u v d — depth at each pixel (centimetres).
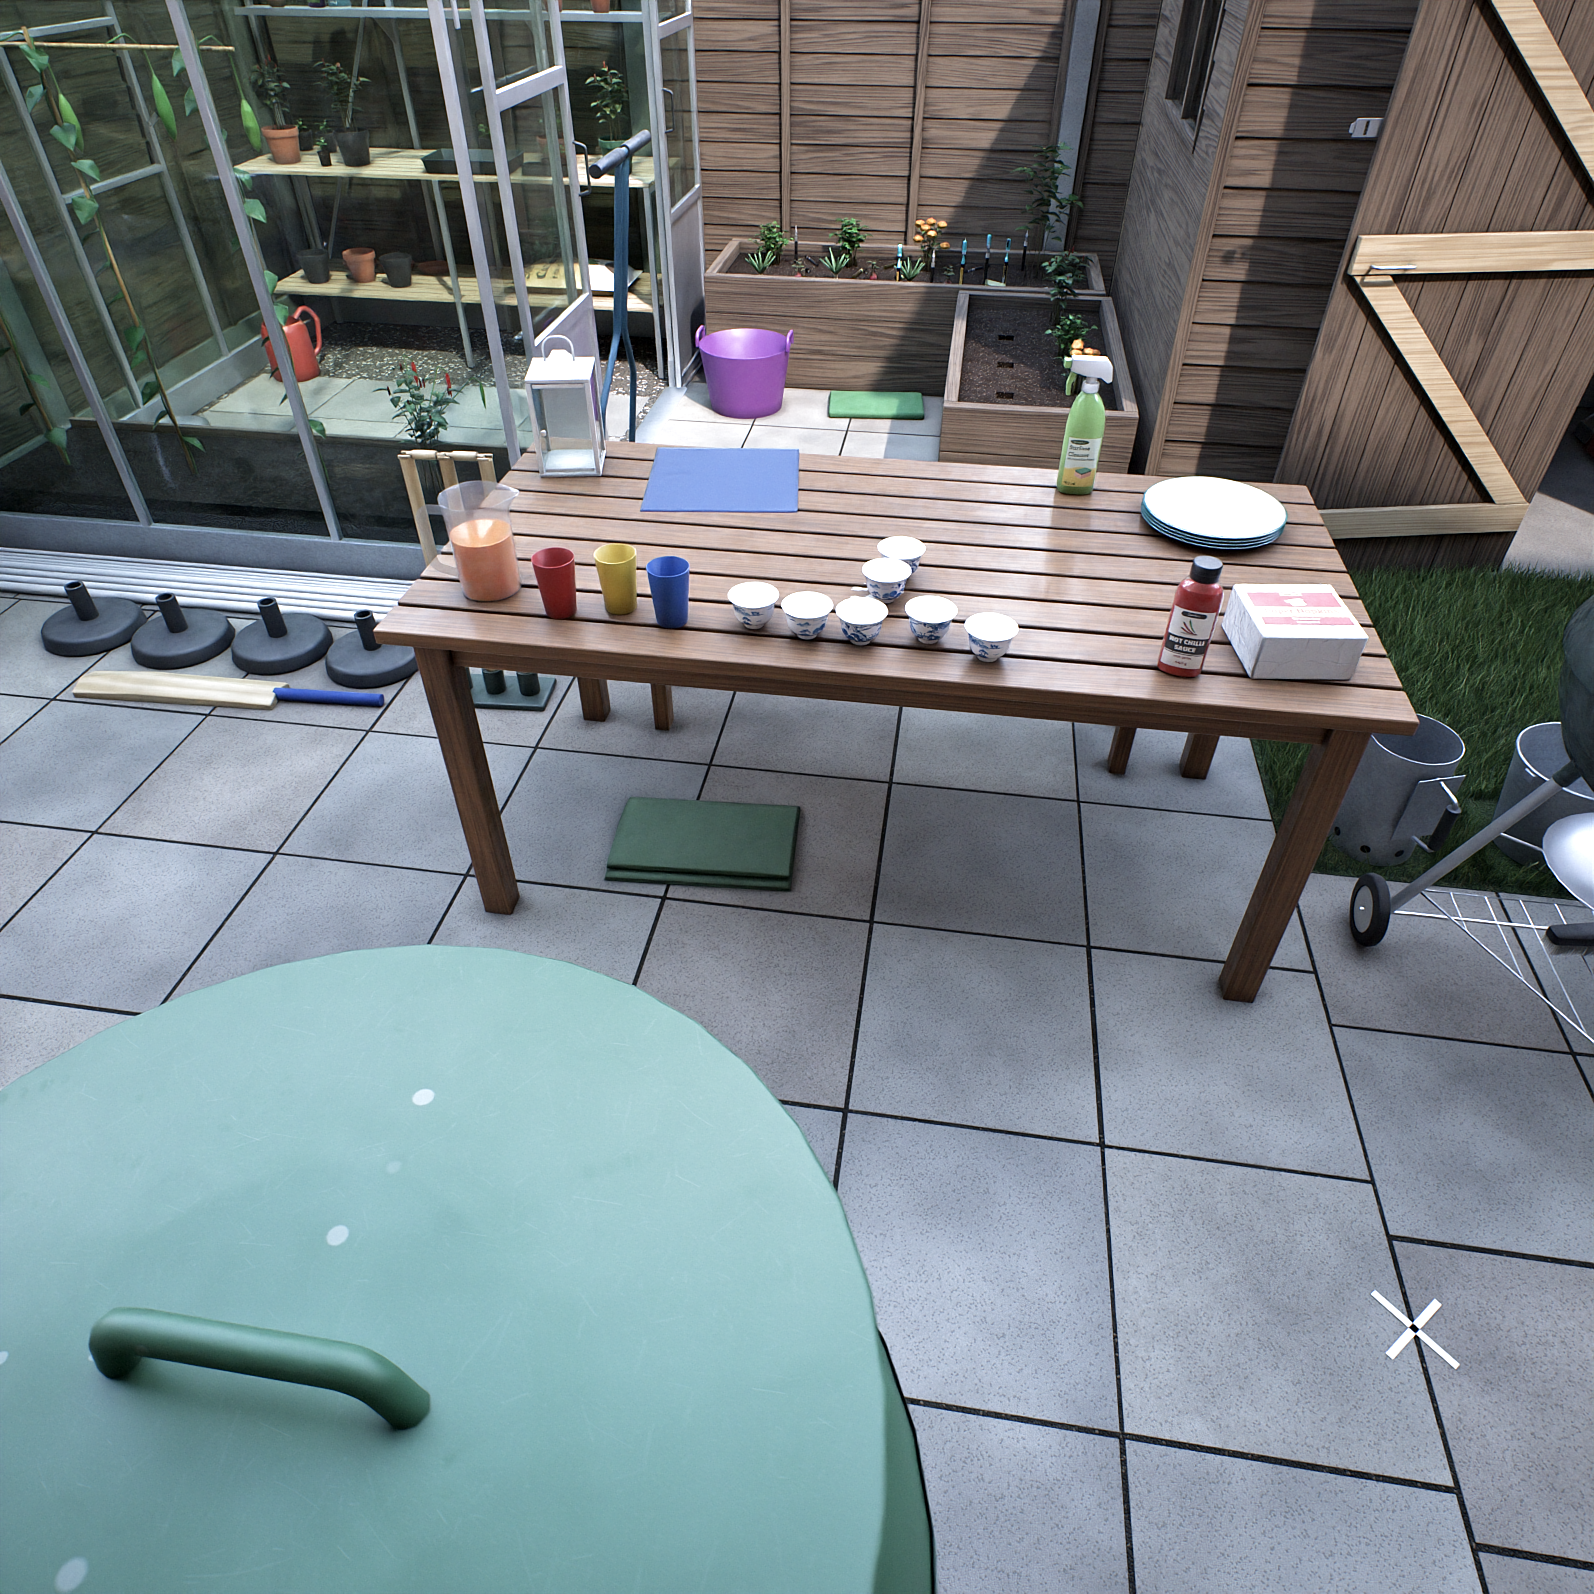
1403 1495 149.4
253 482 352.8
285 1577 36.3
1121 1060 204.3
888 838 251.6
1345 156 283.3
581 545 206.2
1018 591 193.1
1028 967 221.8
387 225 524.2
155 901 235.7
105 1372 40.6
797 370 468.6
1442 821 226.4
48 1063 54.3
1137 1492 149.7
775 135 473.8
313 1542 37.0
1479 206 272.1
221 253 480.5
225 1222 45.8
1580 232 276.6
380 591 335.1
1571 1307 169.2
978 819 256.7
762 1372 42.6
